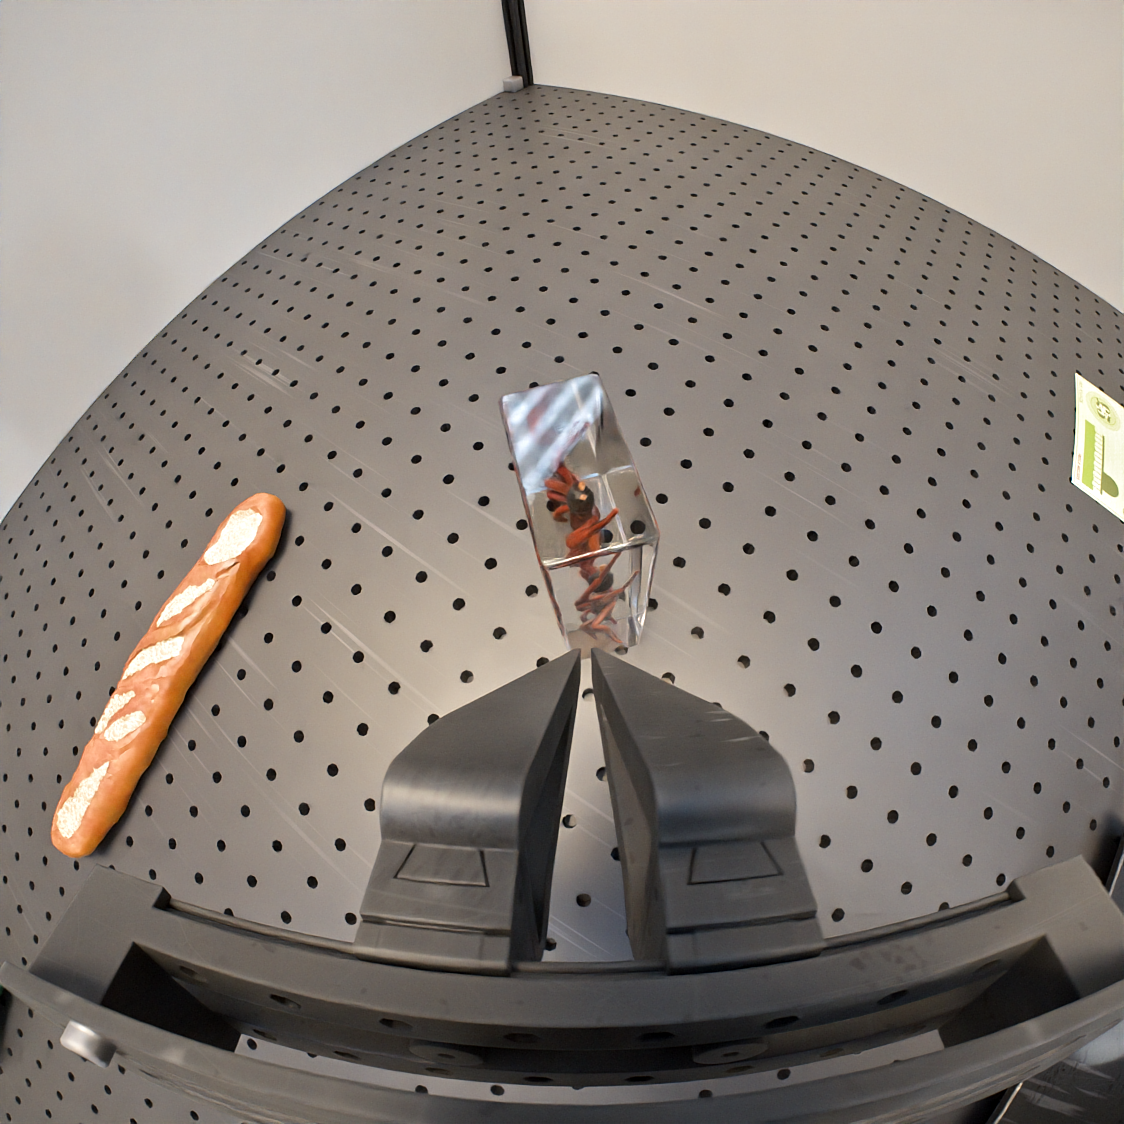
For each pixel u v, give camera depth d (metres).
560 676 0.116
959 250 0.362
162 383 0.353
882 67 0.320
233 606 0.256
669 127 0.458
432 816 0.066
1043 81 0.237
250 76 0.303
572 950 0.194
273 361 0.345
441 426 0.305
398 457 0.298
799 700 0.230
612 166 0.421
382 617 0.260
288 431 0.315
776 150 0.432
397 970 0.050
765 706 0.231
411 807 0.066
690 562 0.261
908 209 0.388
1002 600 0.239
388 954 0.052
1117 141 0.228
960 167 0.352
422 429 0.305
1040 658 0.224
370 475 0.295
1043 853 0.183
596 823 0.216
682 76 0.442
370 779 0.228
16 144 0.188
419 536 0.277
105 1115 0.141
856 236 0.366
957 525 0.259
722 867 0.062
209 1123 0.148
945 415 0.289
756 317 0.327
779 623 0.246
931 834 0.201
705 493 0.276
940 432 0.284
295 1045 0.059
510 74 0.522
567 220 0.384
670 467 0.283
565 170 0.422
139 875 0.207
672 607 0.253
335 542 0.279
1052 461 0.271
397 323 0.346
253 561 0.261
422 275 0.367
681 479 0.280
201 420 0.329
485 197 0.410
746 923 0.055
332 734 0.238
